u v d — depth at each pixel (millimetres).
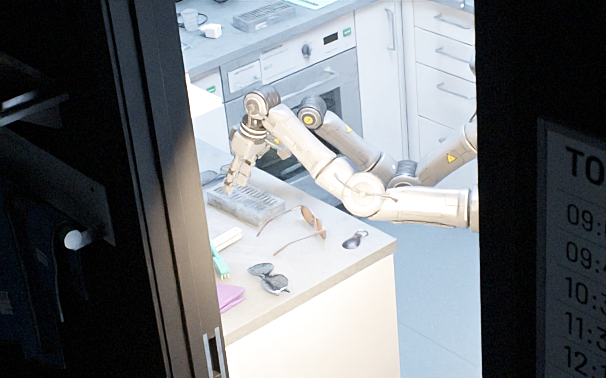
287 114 2757
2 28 2484
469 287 4435
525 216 1508
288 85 4343
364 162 3195
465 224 2673
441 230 4780
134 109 2213
